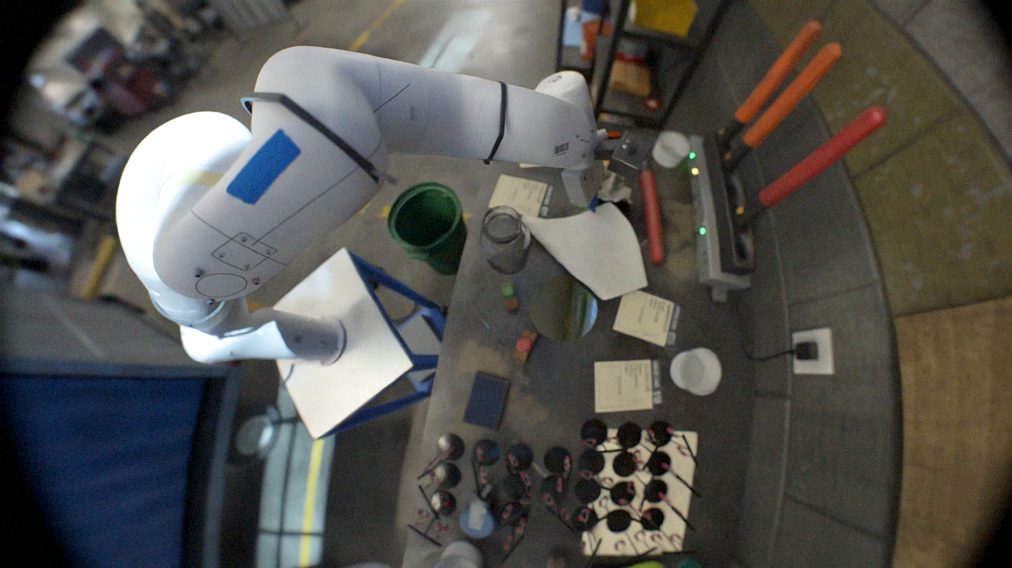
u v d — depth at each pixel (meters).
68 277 1.621
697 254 0.605
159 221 0.104
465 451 0.485
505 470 0.473
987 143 0.118
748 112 0.479
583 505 0.447
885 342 0.247
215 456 0.776
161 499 0.535
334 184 0.135
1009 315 0.098
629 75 1.244
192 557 0.591
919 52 0.173
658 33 0.840
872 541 0.174
